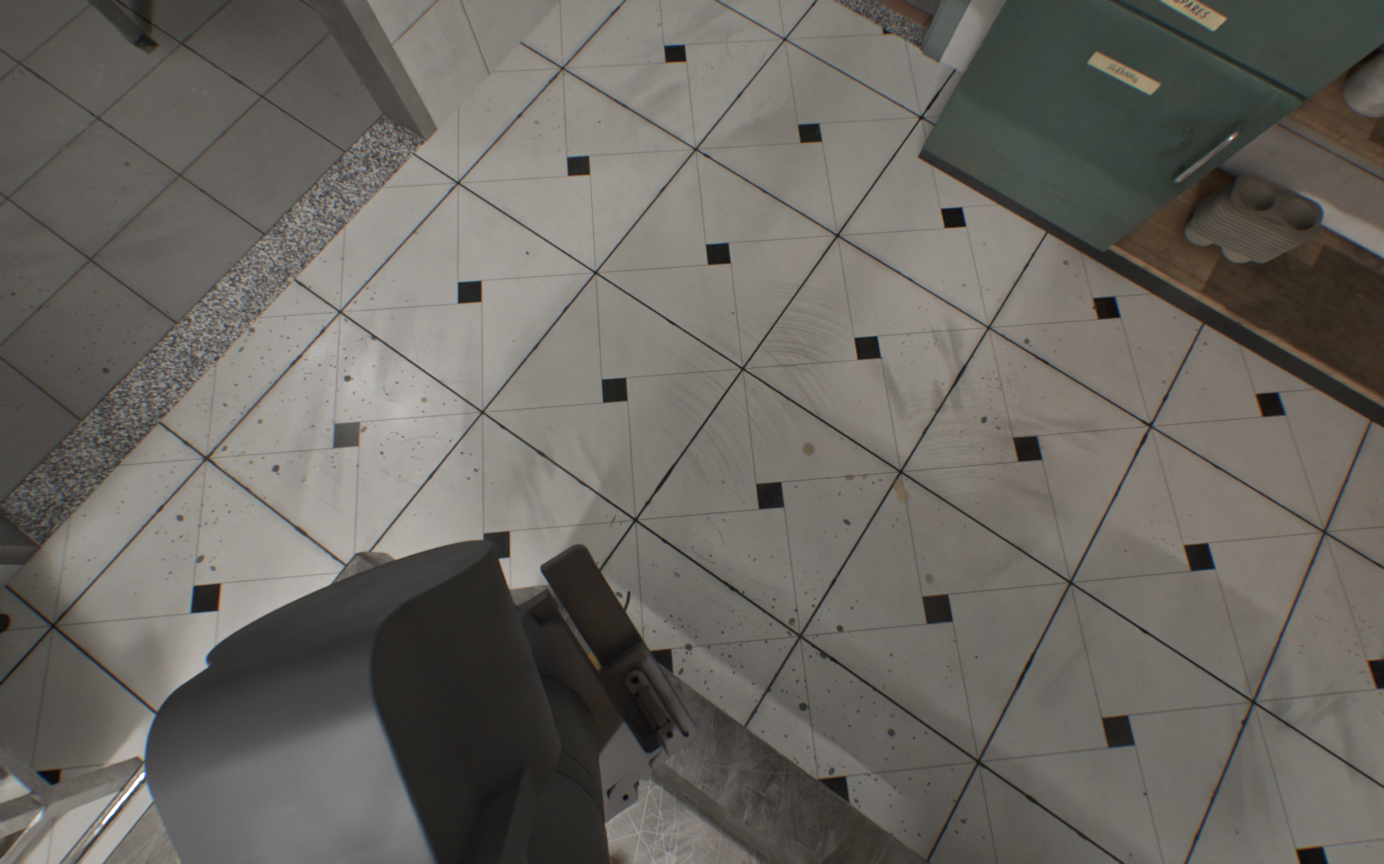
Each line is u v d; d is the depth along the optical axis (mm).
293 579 1251
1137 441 1367
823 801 952
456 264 1431
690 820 363
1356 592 1298
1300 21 857
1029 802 1185
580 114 1539
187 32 1569
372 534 1277
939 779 1191
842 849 937
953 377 1393
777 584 1273
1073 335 1426
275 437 1321
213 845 86
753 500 1314
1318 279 1356
